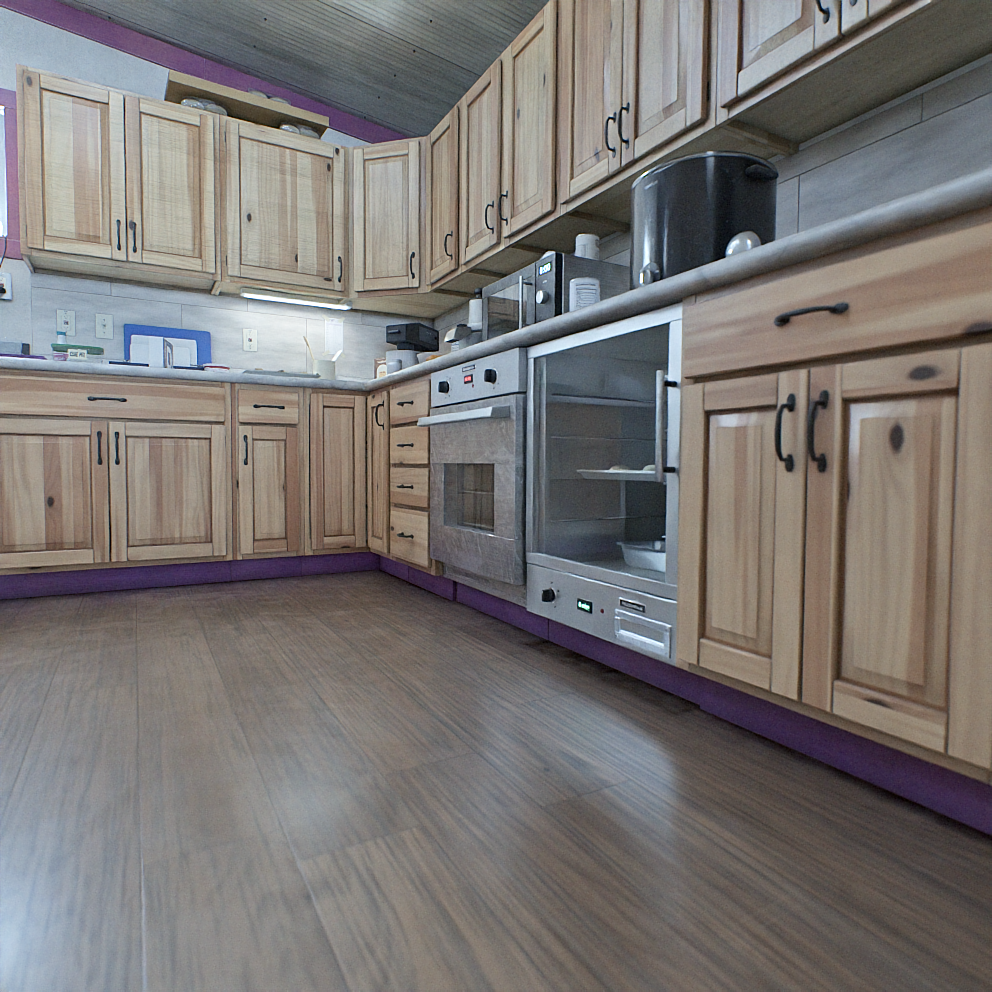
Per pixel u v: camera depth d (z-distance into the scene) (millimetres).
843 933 727
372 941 711
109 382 2527
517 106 2385
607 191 1997
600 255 2477
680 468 1332
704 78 1618
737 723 1308
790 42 1400
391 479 2767
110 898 778
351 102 3448
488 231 2609
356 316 3624
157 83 3106
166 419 2632
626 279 2177
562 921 743
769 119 1617
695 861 857
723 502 1211
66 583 2563
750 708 1280
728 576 1204
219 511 2743
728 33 1543
